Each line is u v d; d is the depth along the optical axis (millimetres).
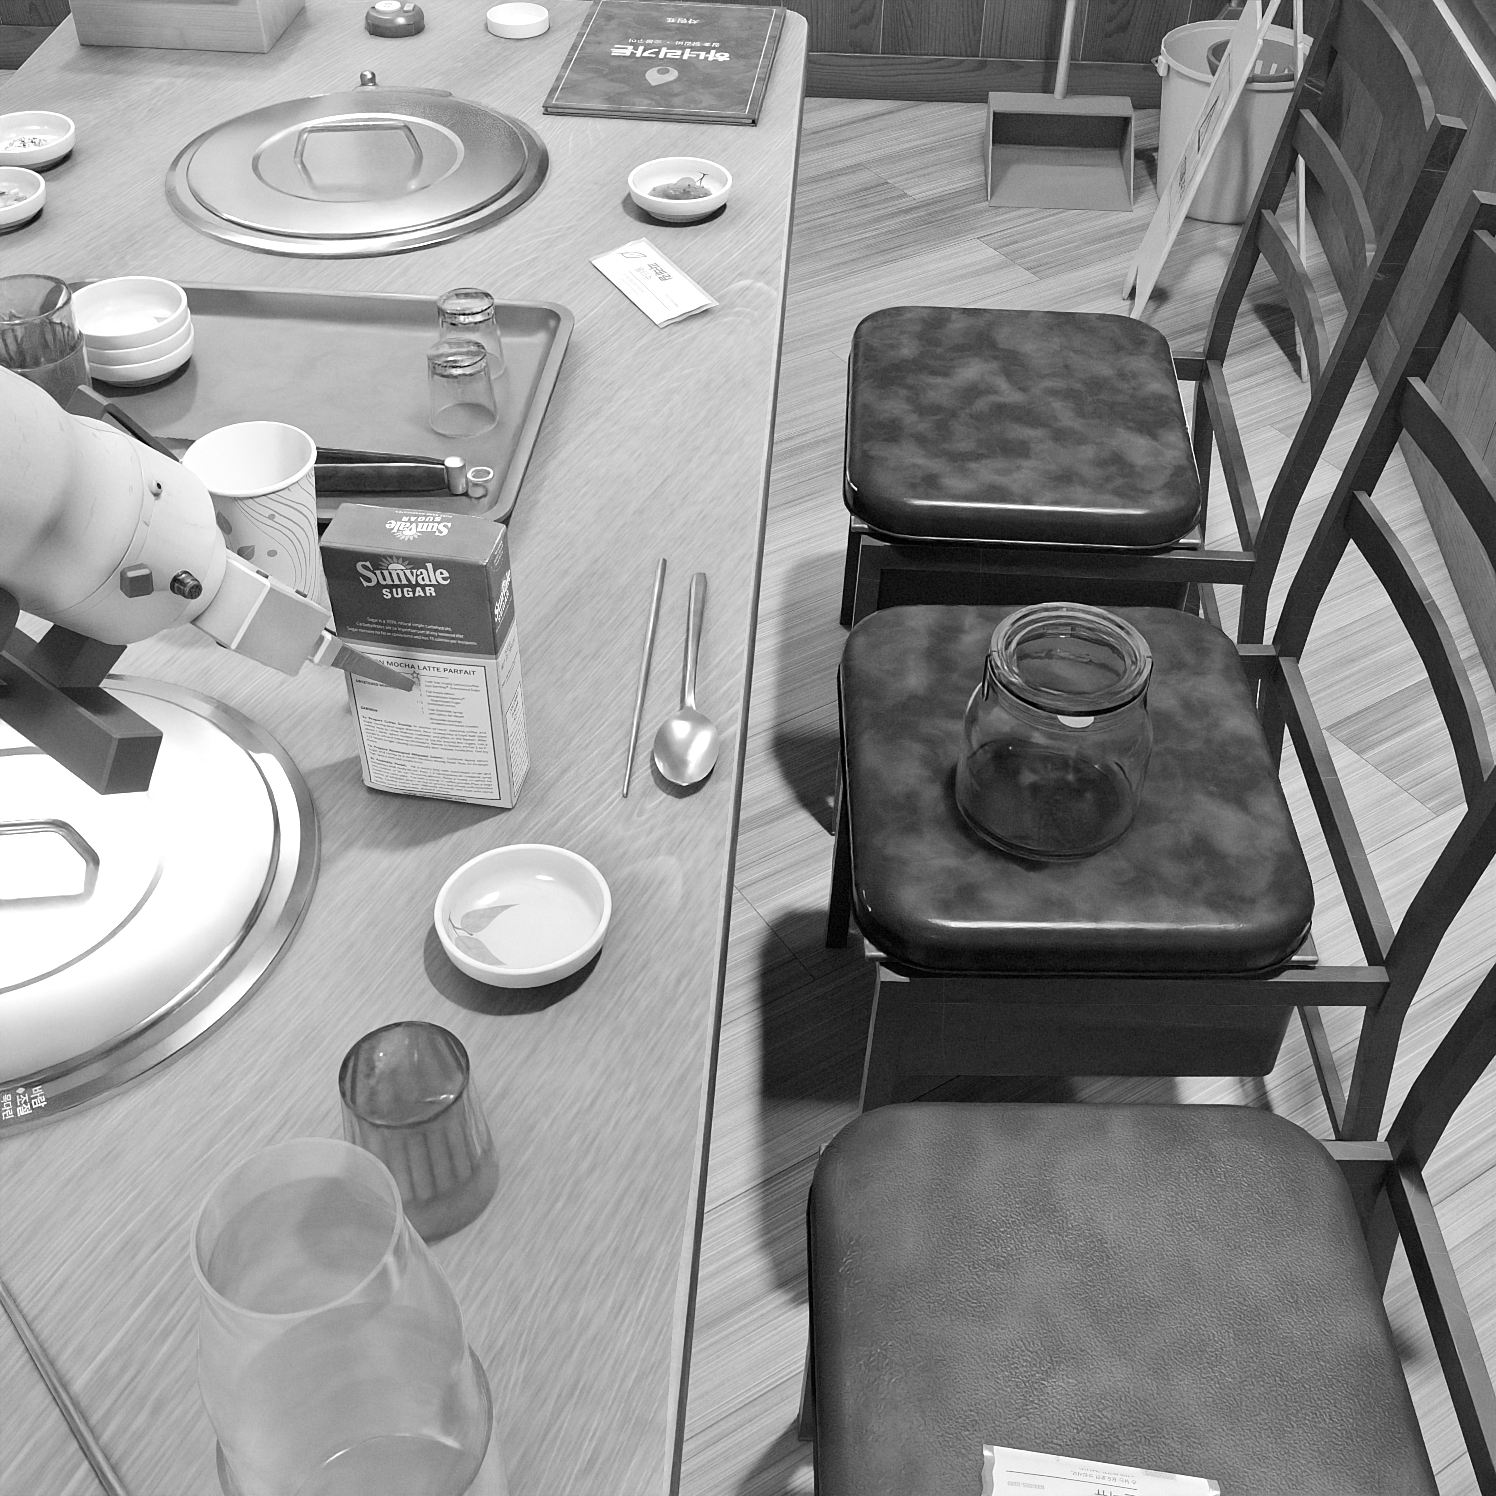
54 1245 796
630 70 1776
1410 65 1571
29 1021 874
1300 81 1806
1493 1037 1120
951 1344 1057
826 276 3009
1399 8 2755
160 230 1529
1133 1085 1765
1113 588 1786
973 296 2962
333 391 1331
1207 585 2071
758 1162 1694
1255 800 1405
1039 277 3013
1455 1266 1618
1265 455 2613
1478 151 2383
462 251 1505
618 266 1475
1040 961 1316
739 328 1413
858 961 1881
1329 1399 1033
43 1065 855
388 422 1300
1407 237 1491
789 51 1841
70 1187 819
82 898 935
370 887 960
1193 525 1747
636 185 1567
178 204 1552
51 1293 779
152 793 994
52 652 785
